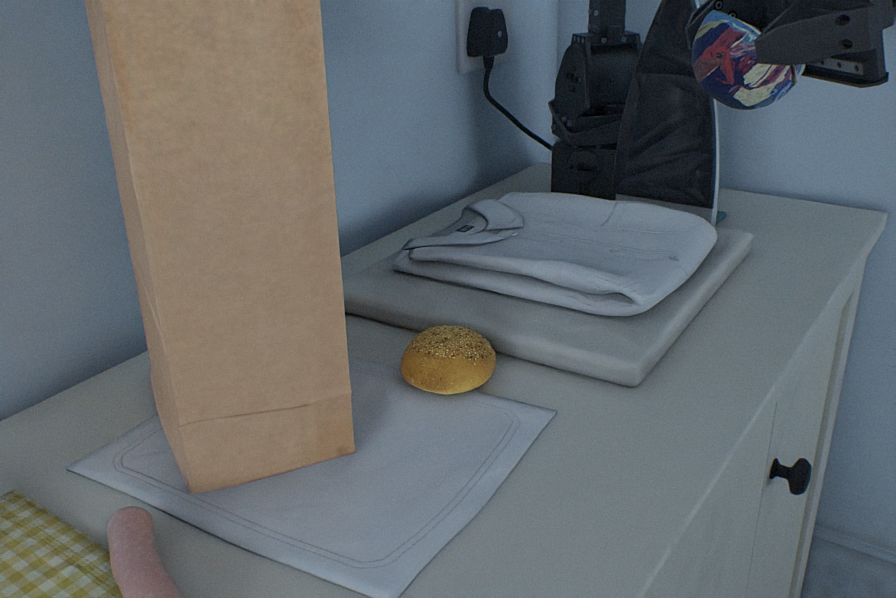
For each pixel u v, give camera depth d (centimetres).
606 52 98.8
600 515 51.4
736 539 71.7
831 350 100.9
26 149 61.8
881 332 113.2
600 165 103.4
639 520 50.9
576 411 62.1
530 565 47.6
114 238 69.6
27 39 60.1
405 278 79.8
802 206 103.1
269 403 53.6
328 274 51.8
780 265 86.4
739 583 77.8
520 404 62.7
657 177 95.6
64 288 66.8
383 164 96.8
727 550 69.4
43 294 65.4
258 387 52.9
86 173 66.2
